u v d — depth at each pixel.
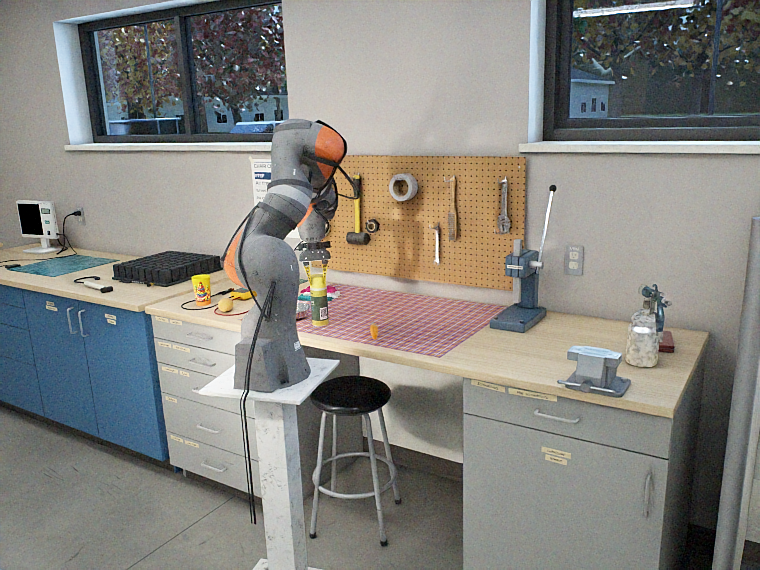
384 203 3.002
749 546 2.510
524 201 2.647
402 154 2.920
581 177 2.528
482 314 2.702
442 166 2.804
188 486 3.197
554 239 2.642
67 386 3.546
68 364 3.489
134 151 3.870
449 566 2.576
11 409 4.107
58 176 4.332
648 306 2.089
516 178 2.642
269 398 1.936
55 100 4.160
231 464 2.953
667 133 2.481
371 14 2.840
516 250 2.491
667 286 2.453
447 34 2.679
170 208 3.818
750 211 2.249
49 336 3.525
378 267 3.103
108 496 3.133
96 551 2.734
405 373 3.182
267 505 2.186
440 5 2.666
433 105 2.786
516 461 2.160
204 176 3.609
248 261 1.934
